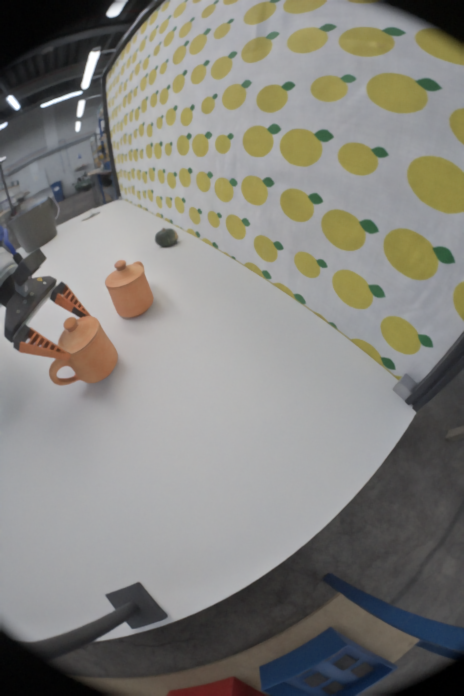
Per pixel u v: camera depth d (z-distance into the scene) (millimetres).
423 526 658
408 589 458
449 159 125
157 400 333
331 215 305
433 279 230
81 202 4986
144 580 166
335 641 231
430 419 1012
